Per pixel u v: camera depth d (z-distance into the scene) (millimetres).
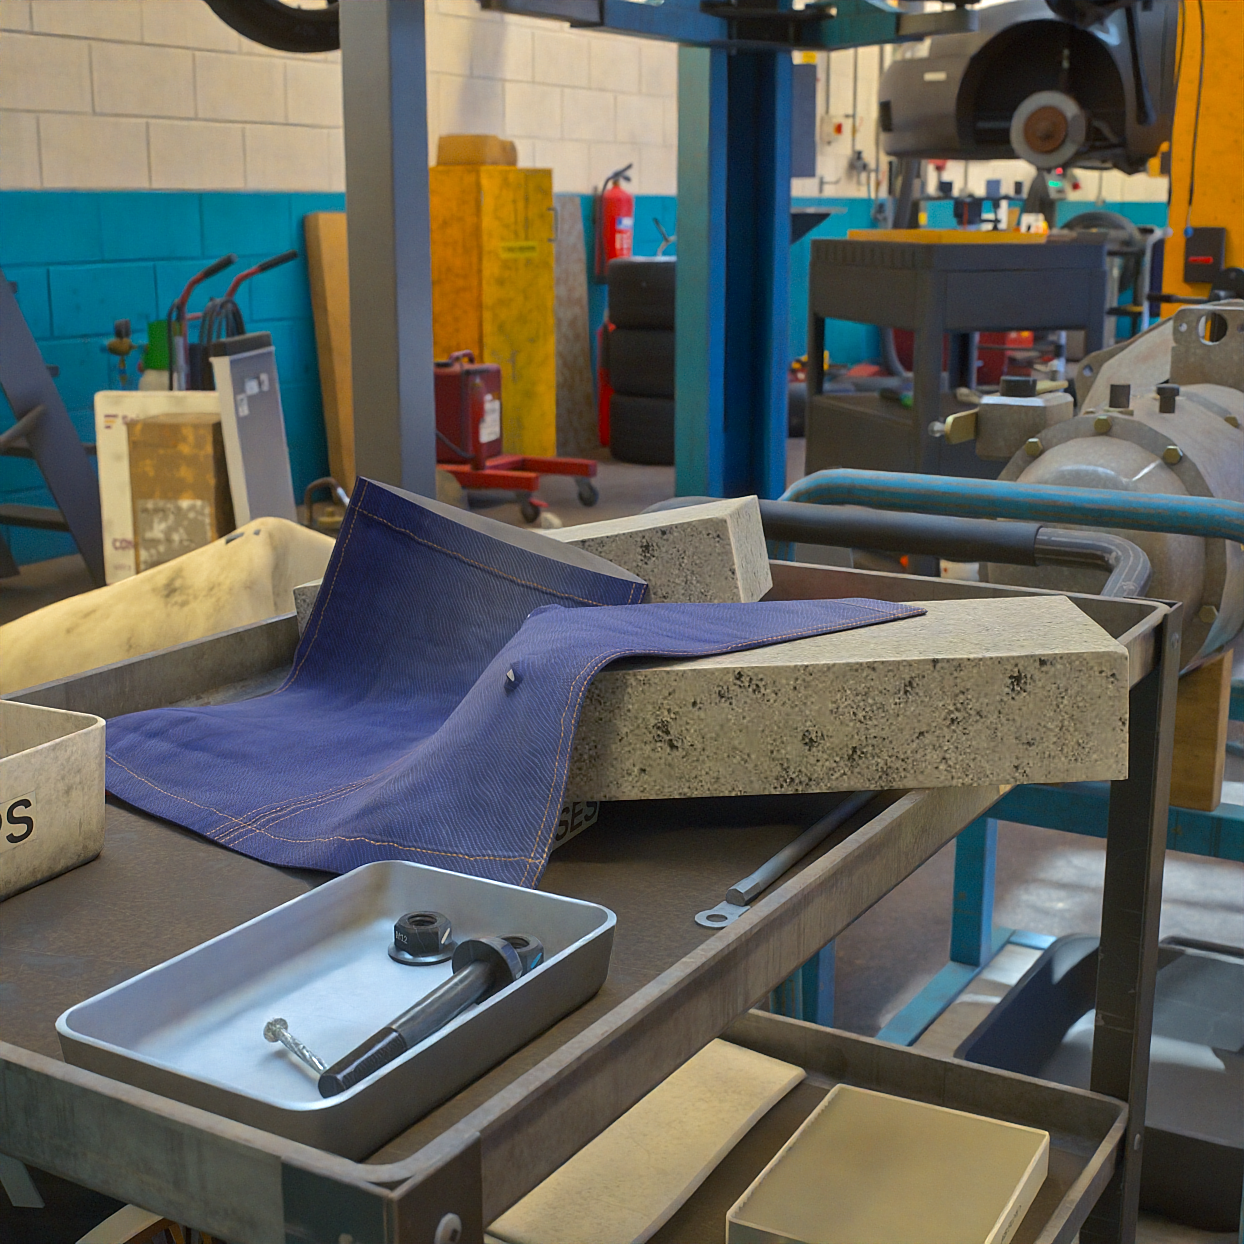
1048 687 727
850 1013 2426
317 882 727
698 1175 1114
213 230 6003
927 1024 2016
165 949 661
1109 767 733
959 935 2167
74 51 5405
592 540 952
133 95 5628
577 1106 517
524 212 6905
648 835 782
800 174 5785
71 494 4769
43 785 713
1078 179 13864
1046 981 1936
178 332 5181
